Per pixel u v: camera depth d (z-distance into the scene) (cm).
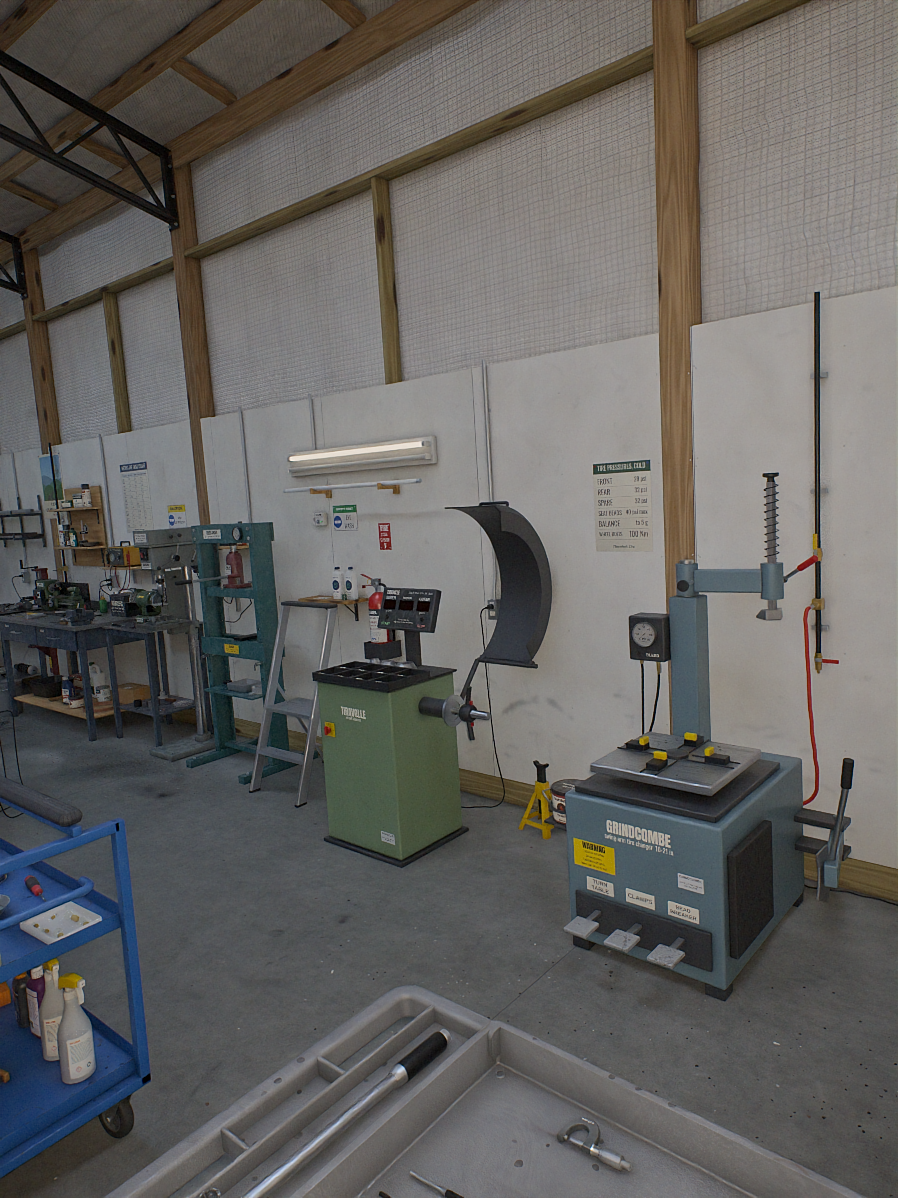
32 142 507.8
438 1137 122.4
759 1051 247.5
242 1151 115.0
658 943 282.2
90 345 705.0
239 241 556.0
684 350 353.3
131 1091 222.1
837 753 333.7
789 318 324.1
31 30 490.8
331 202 493.6
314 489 504.3
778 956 294.9
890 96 303.4
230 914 348.3
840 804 279.0
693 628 331.2
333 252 501.9
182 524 627.9
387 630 482.0
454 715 380.9
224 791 498.6
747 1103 227.6
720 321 341.7
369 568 499.3
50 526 775.8
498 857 386.1
